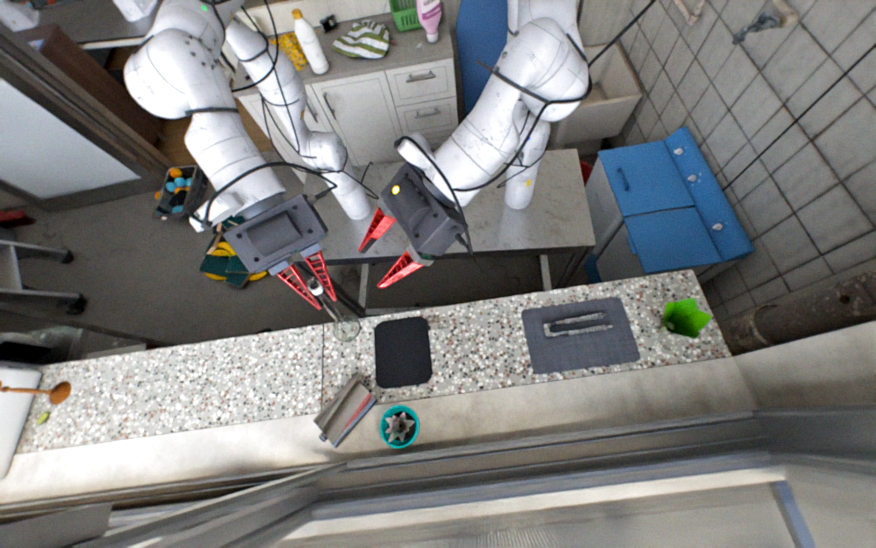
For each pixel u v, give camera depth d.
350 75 1.524
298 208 0.450
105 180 2.297
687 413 0.728
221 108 0.405
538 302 0.856
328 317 1.923
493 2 1.521
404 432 0.716
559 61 0.345
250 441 0.798
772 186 1.135
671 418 0.727
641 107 1.790
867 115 0.857
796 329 0.997
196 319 2.004
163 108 0.407
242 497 0.390
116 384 0.887
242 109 2.688
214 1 0.456
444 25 1.565
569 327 0.822
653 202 1.369
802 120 1.011
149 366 0.897
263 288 2.039
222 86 0.414
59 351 1.450
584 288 0.858
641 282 0.849
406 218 0.421
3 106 1.766
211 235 2.234
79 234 2.356
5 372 0.847
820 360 0.571
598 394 0.760
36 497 0.798
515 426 0.752
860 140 0.879
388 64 1.500
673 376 0.759
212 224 0.403
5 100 1.742
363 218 1.186
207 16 0.446
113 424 0.847
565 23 0.388
